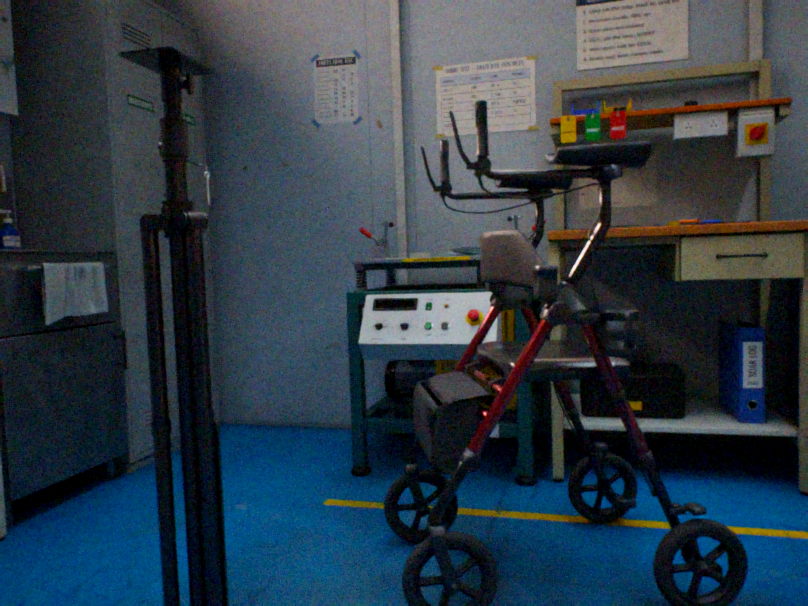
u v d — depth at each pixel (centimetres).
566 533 185.7
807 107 252.0
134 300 257.1
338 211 305.5
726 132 229.9
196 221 125.4
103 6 242.9
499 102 282.3
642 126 255.5
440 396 154.0
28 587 164.7
